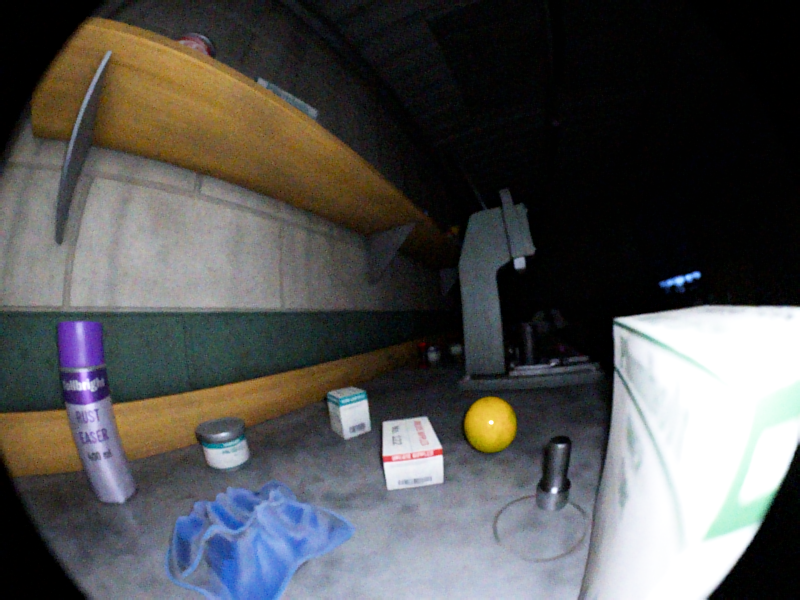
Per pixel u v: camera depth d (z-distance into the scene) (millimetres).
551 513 134
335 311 693
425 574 104
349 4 628
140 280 255
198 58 129
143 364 248
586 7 411
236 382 388
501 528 136
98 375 122
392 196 595
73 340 97
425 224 808
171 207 301
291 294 554
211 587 58
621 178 2535
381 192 569
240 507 140
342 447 320
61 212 96
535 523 130
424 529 152
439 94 1406
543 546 103
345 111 819
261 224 488
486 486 197
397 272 1071
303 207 587
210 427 248
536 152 2145
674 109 857
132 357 232
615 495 70
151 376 257
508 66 1106
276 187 470
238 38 336
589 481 152
